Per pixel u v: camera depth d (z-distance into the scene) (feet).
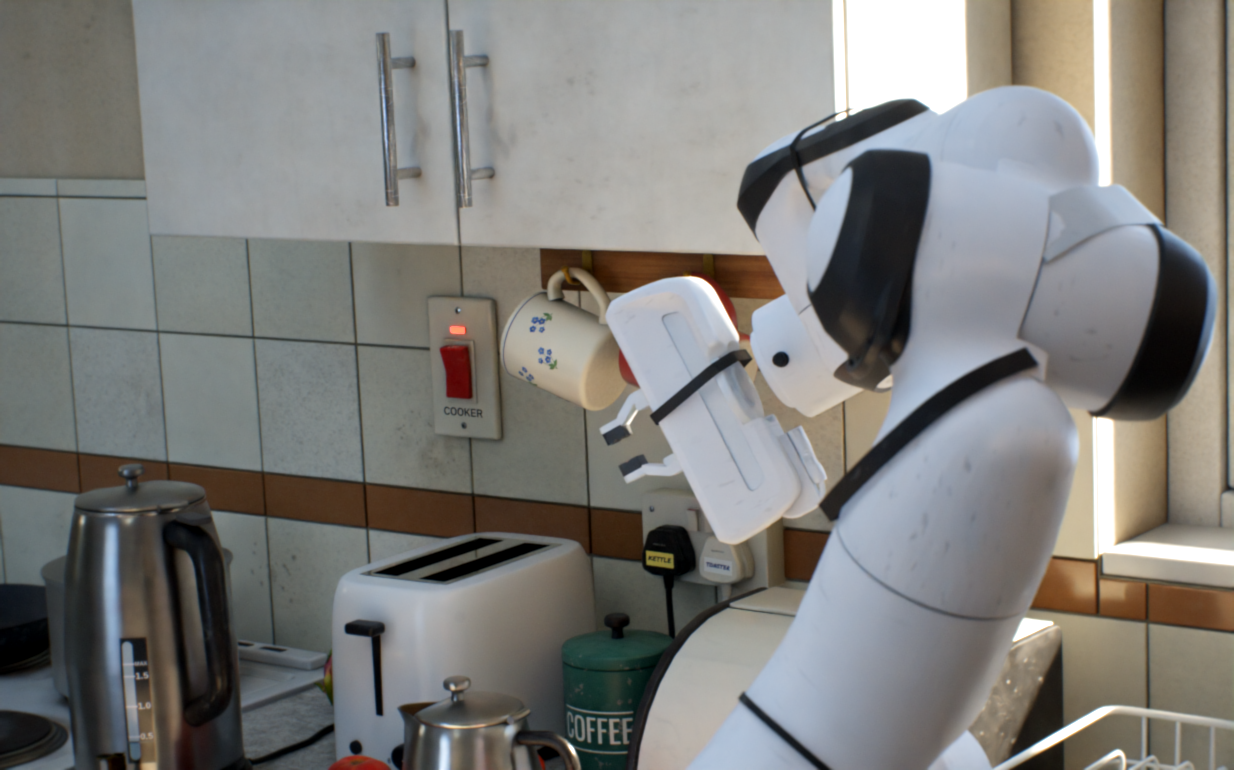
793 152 5.397
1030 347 4.241
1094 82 7.123
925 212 4.227
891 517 4.190
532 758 7.095
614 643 7.593
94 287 9.669
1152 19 7.394
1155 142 7.465
